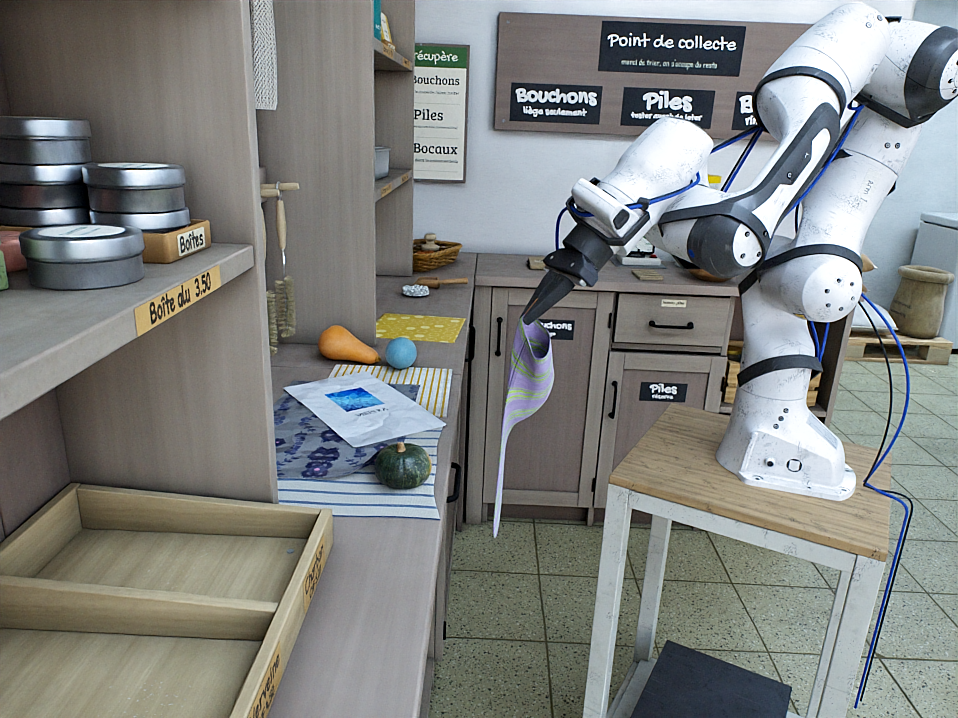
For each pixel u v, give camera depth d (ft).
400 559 2.518
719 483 3.830
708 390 7.501
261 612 2.016
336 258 4.605
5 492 2.205
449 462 3.256
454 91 7.728
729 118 7.723
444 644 6.225
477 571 7.246
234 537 2.538
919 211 16.102
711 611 6.790
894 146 3.391
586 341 7.382
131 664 1.944
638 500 3.830
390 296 6.153
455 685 5.781
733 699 4.675
